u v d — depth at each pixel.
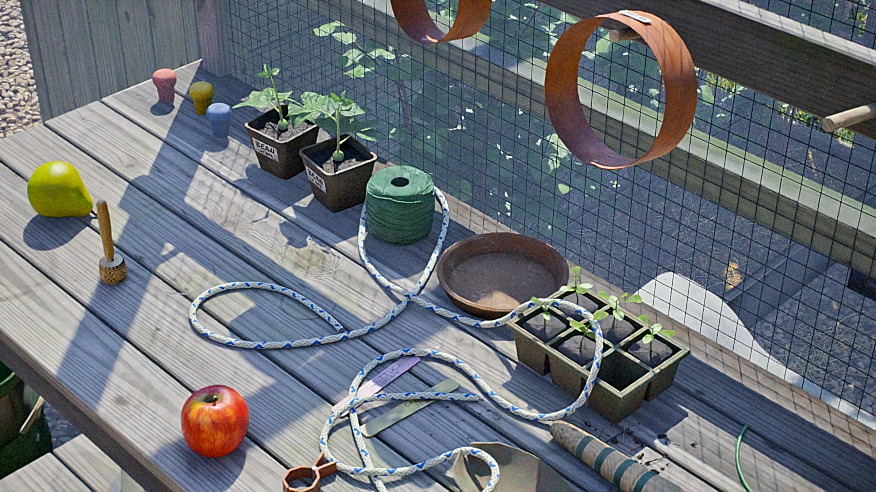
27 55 3.705
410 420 1.342
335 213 1.644
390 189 1.556
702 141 1.408
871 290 2.805
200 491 1.262
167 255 1.571
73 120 1.827
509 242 1.566
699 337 1.451
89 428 1.428
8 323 1.467
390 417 1.342
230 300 1.501
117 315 1.479
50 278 1.541
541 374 1.398
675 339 1.448
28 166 1.730
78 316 1.477
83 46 2.448
